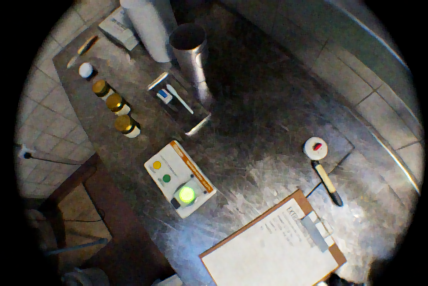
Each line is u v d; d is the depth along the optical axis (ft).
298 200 1.514
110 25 2.010
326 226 1.454
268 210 1.516
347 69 1.216
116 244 4.269
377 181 1.502
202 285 1.415
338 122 1.575
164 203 1.607
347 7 0.322
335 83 1.397
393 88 0.342
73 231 4.303
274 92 1.791
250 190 1.578
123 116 1.621
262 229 1.476
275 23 1.465
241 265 1.419
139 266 4.105
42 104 2.615
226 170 1.637
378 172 1.520
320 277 1.338
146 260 4.132
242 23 1.704
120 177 1.697
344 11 0.323
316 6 0.365
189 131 1.702
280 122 1.710
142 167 1.705
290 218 1.480
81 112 1.920
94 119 1.881
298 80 1.648
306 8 0.389
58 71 2.128
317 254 1.389
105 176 4.729
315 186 1.543
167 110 1.821
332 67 1.316
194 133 1.749
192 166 1.502
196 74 1.750
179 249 1.501
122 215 4.440
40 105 2.596
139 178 1.680
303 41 1.370
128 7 1.334
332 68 1.323
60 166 3.945
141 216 1.593
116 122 1.611
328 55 1.271
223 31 2.035
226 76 1.877
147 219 1.583
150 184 1.659
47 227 3.080
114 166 1.729
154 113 1.836
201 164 1.668
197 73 1.738
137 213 1.602
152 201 1.619
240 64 1.902
